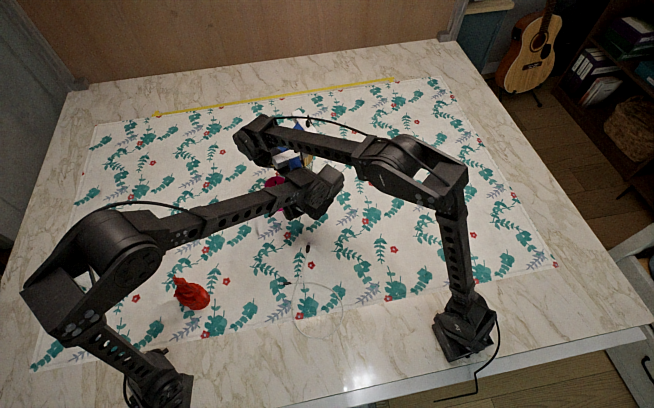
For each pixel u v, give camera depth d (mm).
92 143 1223
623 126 2042
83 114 1310
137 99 1354
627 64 1975
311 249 973
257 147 788
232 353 824
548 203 1046
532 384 1476
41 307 368
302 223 1021
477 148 1176
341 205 1055
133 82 1414
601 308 867
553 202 1048
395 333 843
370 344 830
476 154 1161
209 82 1405
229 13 1290
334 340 836
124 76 1416
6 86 1718
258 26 1352
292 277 928
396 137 542
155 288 918
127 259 377
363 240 986
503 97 2513
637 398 1395
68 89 1374
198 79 1418
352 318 865
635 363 1378
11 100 1736
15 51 1813
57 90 2103
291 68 1448
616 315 857
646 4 2021
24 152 1766
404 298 890
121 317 876
